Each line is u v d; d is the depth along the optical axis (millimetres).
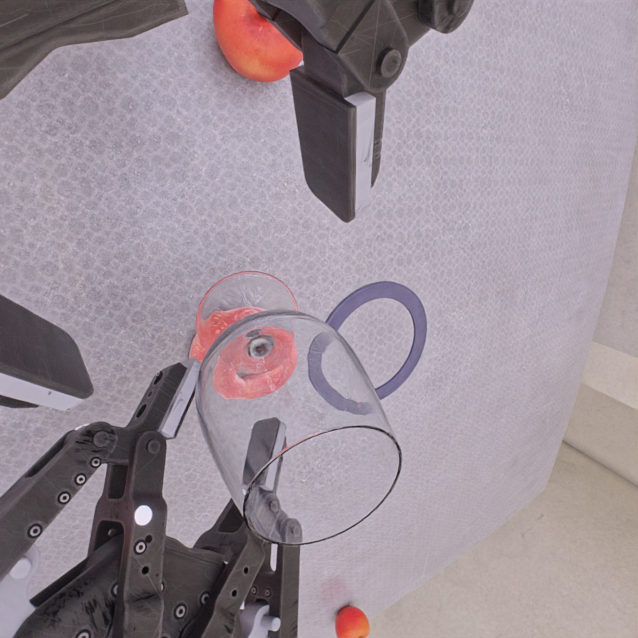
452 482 564
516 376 548
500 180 384
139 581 91
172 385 137
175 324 265
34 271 207
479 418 532
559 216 467
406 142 309
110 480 116
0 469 232
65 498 88
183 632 99
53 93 182
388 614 890
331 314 328
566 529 1066
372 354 373
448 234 370
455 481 568
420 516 553
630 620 792
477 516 679
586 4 365
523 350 532
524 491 773
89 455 98
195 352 262
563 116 406
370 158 78
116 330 245
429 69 295
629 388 682
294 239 290
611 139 479
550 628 807
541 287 500
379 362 381
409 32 61
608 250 584
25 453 237
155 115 213
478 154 356
